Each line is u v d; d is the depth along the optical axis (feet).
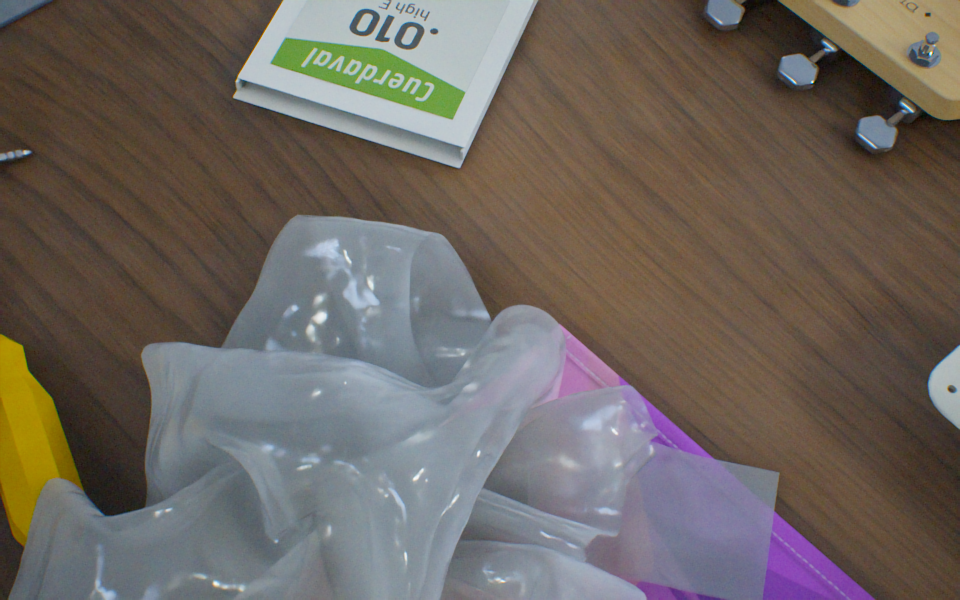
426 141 1.931
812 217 1.895
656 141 1.954
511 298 1.806
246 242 1.834
